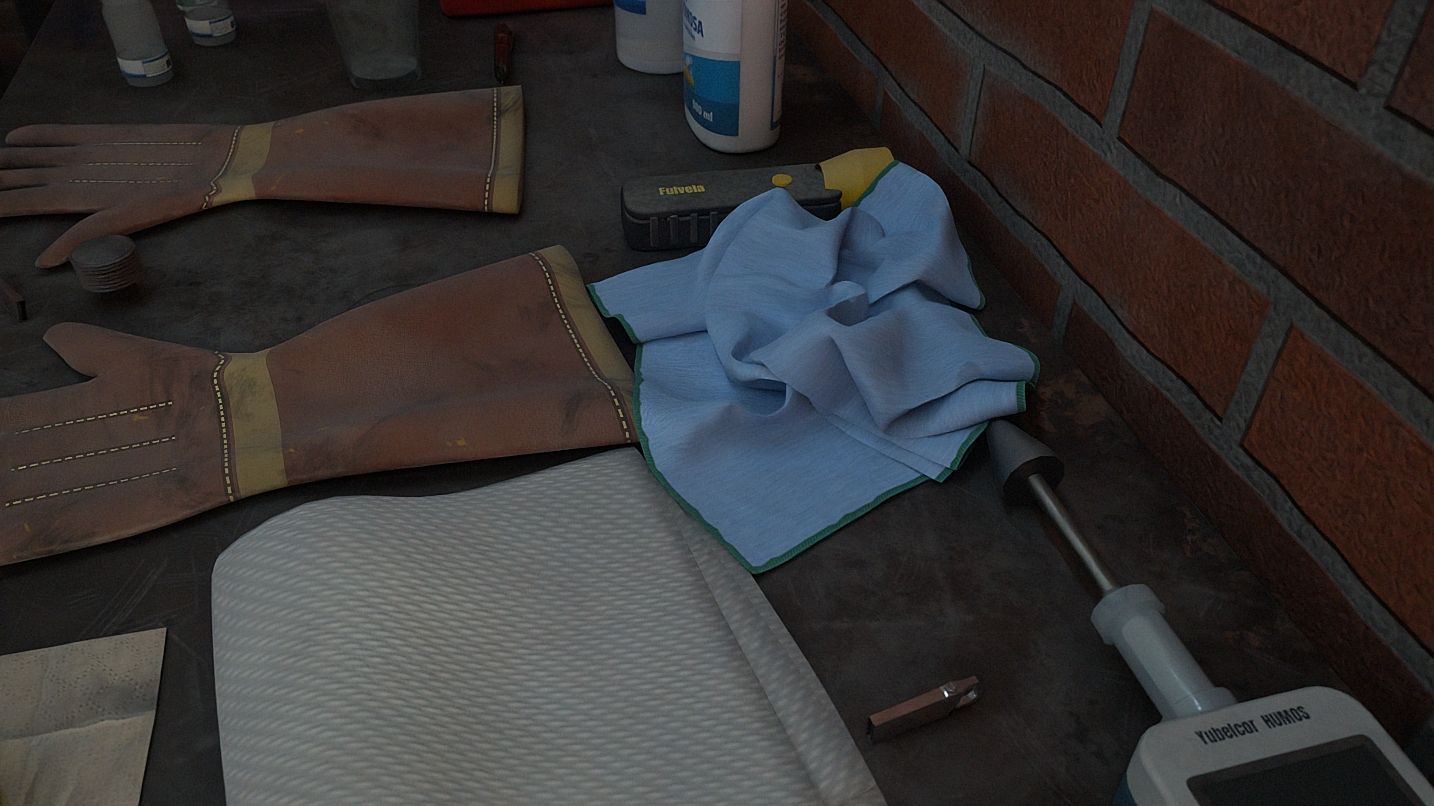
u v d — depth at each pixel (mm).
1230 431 451
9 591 437
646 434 486
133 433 501
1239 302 434
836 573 448
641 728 381
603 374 533
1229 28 415
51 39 872
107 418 506
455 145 723
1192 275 459
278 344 565
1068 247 549
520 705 385
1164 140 463
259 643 383
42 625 425
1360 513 390
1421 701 376
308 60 845
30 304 590
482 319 563
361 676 367
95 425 502
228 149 716
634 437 495
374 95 797
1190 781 332
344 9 928
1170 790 331
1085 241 534
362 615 386
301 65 837
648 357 556
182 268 619
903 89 713
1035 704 401
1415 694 378
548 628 411
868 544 461
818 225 577
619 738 377
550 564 435
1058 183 549
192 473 477
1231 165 426
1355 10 358
